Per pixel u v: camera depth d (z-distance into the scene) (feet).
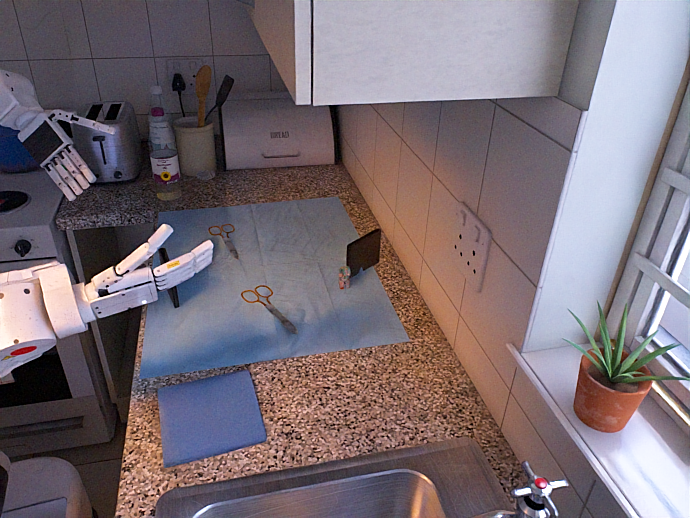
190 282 4.083
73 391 5.704
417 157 3.833
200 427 2.899
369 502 2.798
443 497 2.617
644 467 2.137
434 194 3.591
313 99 2.016
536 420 2.603
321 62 1.953
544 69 2.165
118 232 7.142
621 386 2.227
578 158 2.177
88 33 5.931
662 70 2.059
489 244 2.893
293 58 1.958
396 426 2.987
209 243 2.477
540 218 2.412
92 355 5.777
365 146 5.150
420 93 2.098
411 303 3.947
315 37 1.904
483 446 2.889
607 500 2.137
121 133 5.267
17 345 2.155
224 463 2.754
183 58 6.281
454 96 2.136
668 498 2.022
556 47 2.129
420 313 3.849
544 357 2.665
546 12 2.048
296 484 2.655
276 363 3.379
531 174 2.449
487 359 3.055
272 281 4.126
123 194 5.321
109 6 5.847
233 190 5.467
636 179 2.300
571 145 2.152
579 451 2.219
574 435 2.262
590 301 2.620
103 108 5.593
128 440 2.855
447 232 3.439
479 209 2.980
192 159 5.616
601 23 1.960
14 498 4.426
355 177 5.644
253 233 4.736
